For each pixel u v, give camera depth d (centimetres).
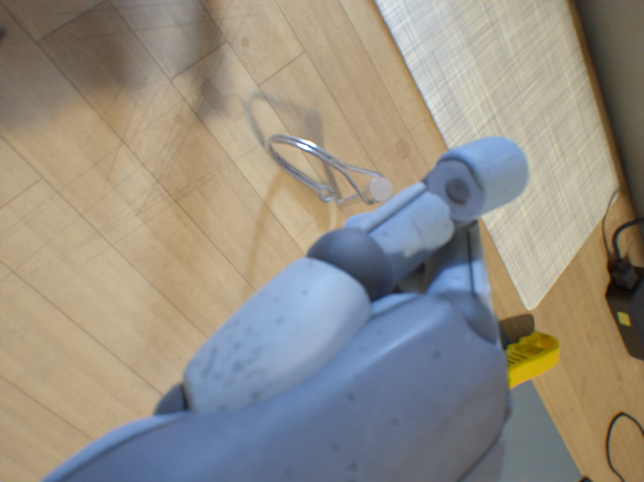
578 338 48.5
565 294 45.7
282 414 5.6
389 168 31.1
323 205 28.7
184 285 24.7
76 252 21.6
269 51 25.2
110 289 22.7
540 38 37.3
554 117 39.9
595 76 42.9
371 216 8.2
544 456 48.1
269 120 25.9
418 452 5.9
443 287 8.1
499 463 7.9
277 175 26.6
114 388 23.5
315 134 27.6
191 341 25.3
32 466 21.9
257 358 6.1
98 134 21.3
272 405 5.7
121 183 22.2
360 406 5.8
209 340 6.8
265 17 24.8
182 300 24.7
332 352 6.4
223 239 25.5
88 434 23.1
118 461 5.3
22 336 20.9
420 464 6.0
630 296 48.0
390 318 7.0
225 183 25.0
